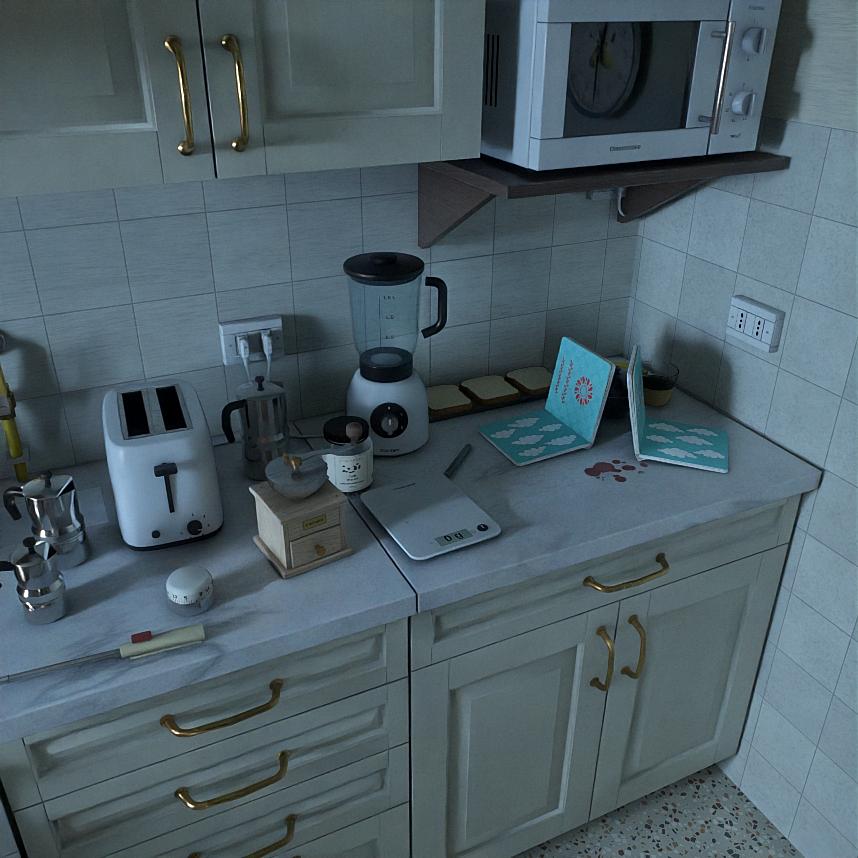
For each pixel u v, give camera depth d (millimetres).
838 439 1546
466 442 1673
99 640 1161
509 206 1763
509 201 1758
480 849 1676
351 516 1437
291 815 1383
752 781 1960
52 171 1066
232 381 1657
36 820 1161
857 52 1361
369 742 1394
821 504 1612
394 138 1244
